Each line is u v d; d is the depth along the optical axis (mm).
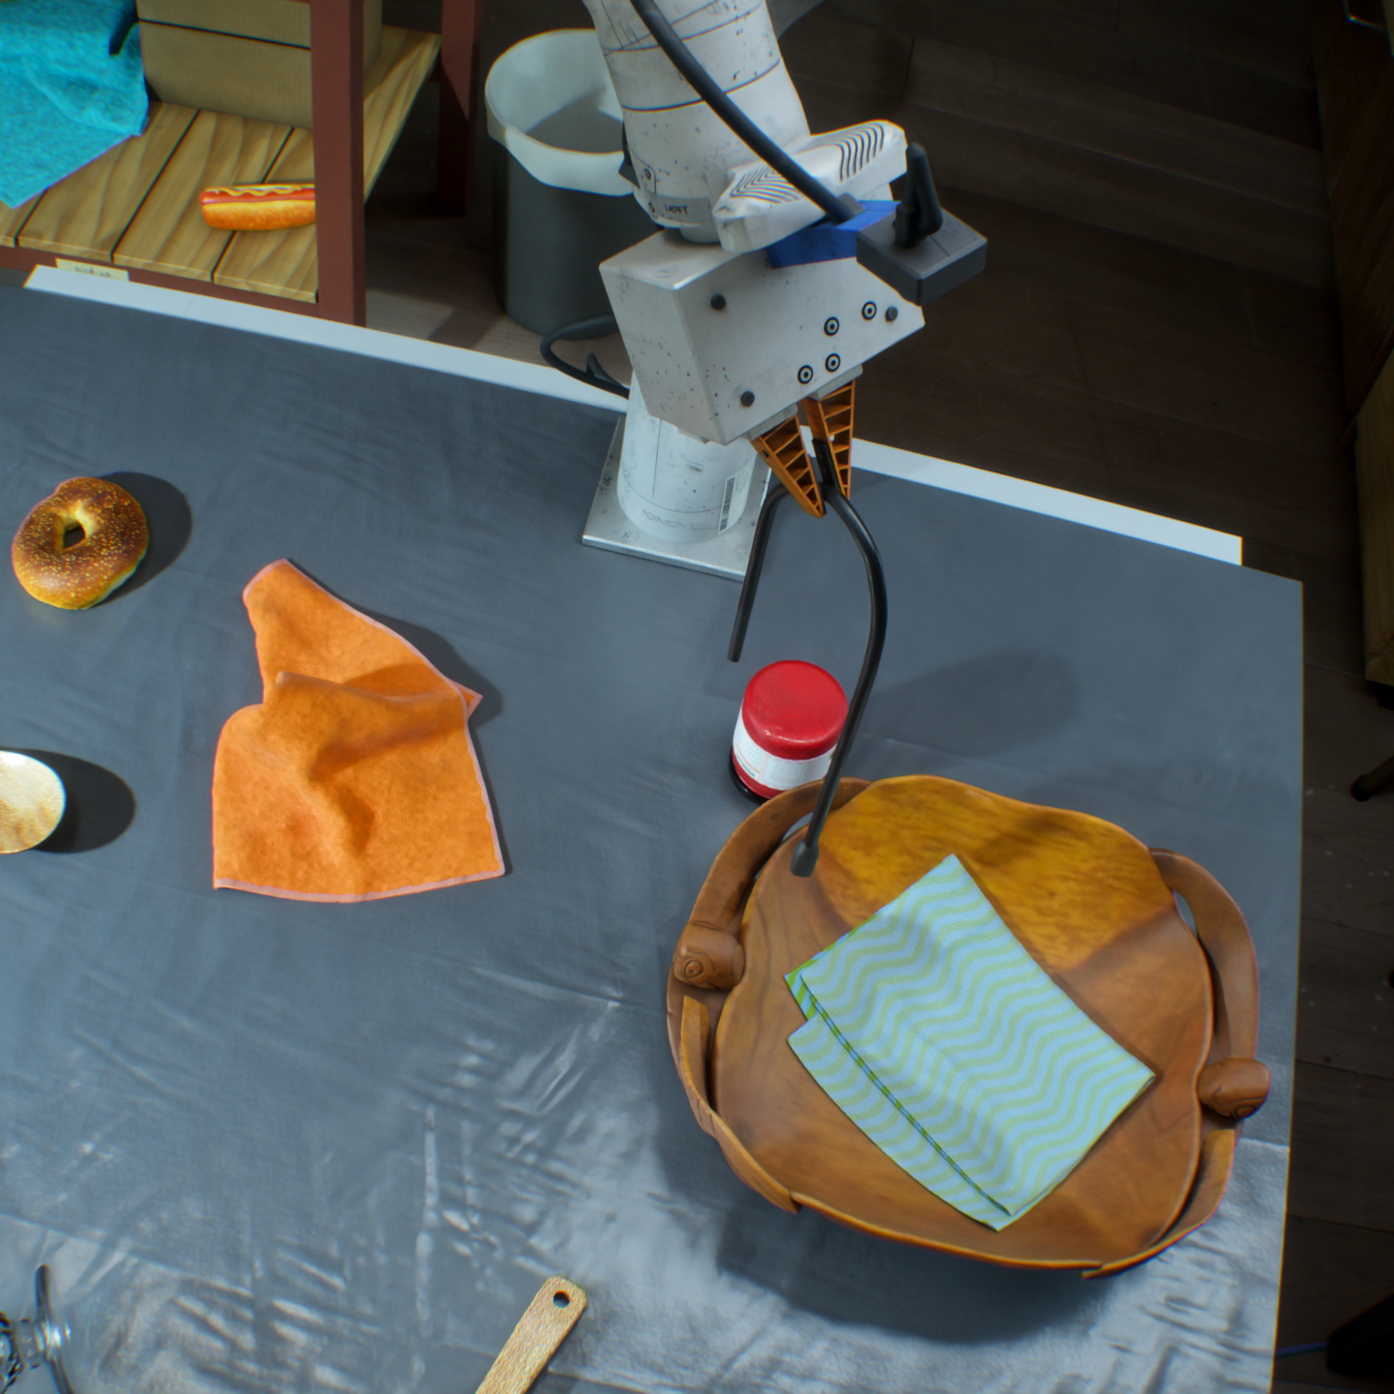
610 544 1259
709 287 725
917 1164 1030
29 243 2070
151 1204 975
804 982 1071
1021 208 2742
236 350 1328
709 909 1059
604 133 2425
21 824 1079
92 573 1170
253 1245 972
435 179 2614
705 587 1259
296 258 2089
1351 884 2140
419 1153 1016
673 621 1240
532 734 1178
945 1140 1040
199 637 1186
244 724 1098
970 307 2600
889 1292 1004
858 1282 1005
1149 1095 1047
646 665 1218
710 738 1193
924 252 651
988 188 2758
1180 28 3107
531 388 1344
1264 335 2661
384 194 2585
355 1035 1050
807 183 651
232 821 1105
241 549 1229
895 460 1350
